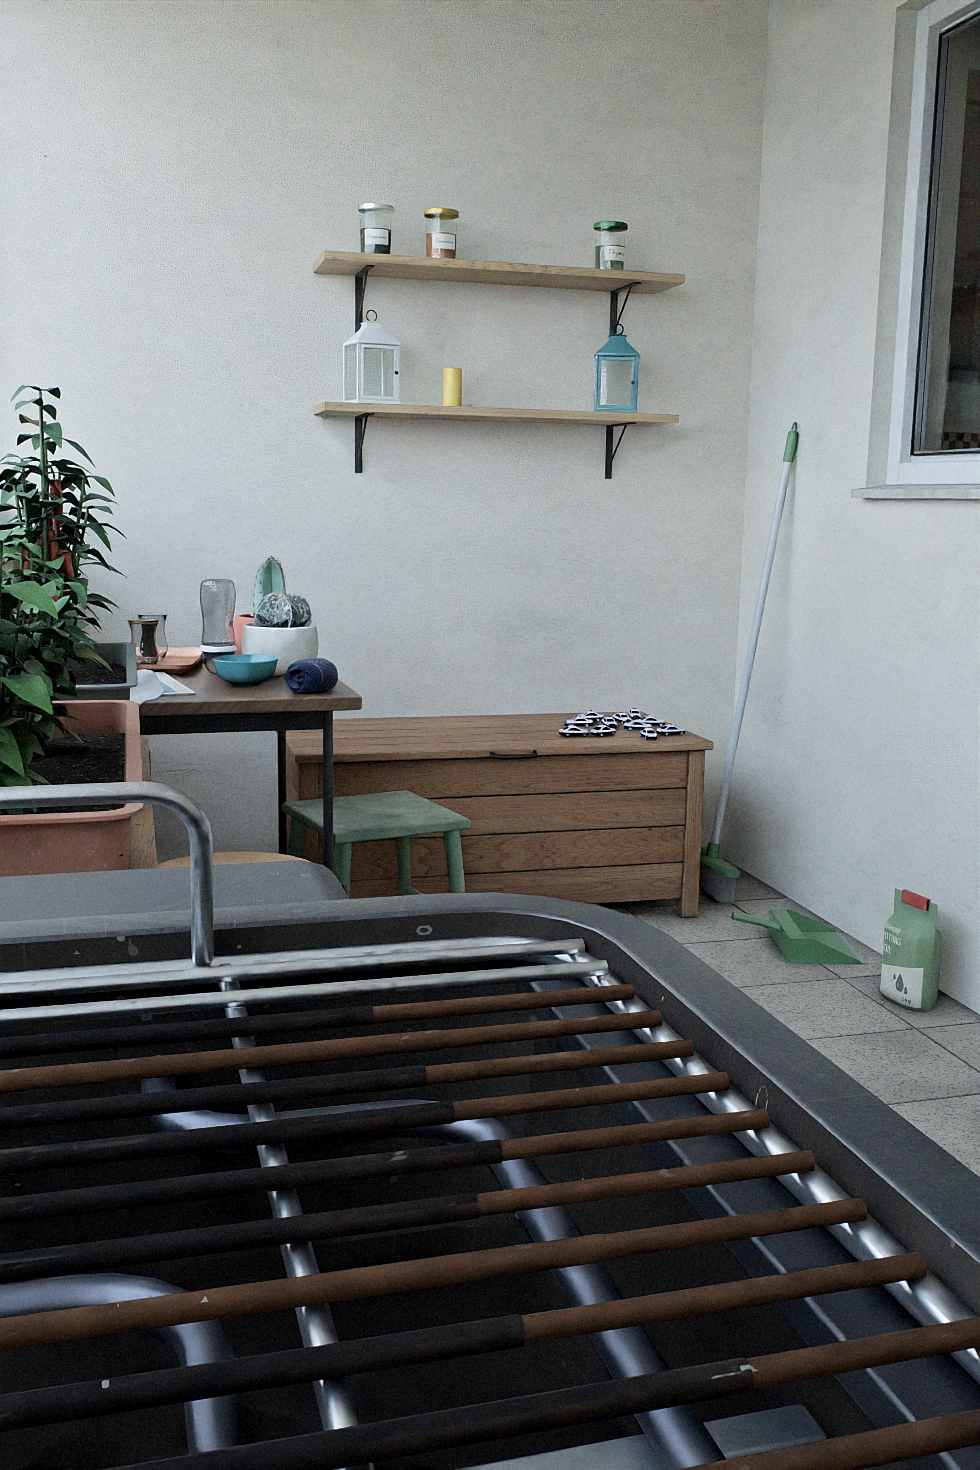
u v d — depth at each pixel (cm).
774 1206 20.8
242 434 344.0
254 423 344.4
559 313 360.2
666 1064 25.3
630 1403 14.9
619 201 359.3
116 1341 27.2
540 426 364.2
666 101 357.9
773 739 370.3
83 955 29.1
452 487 360.8
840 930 336.5
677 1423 18.1
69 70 319.0
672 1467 17.6
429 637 366.3
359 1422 15.0
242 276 337.4
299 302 342.1
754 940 327.6
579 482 369.9
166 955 29.6
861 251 319.1
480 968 31.5
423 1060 31.3
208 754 355.9
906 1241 18.7
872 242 314.3
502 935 31.5
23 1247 28.9
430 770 320.5
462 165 346.8
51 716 97.4
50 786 27.0
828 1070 22.8
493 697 374.1
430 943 30.7
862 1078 249.5
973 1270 17.3
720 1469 13.7
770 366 366.0
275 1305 16.7
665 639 384.7
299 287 341.5
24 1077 22.7
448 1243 30.9
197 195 331.3
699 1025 25.3
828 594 338.9
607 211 358.9
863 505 321.5
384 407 331.5
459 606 367.0
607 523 374.1
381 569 359.6
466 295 352.9
